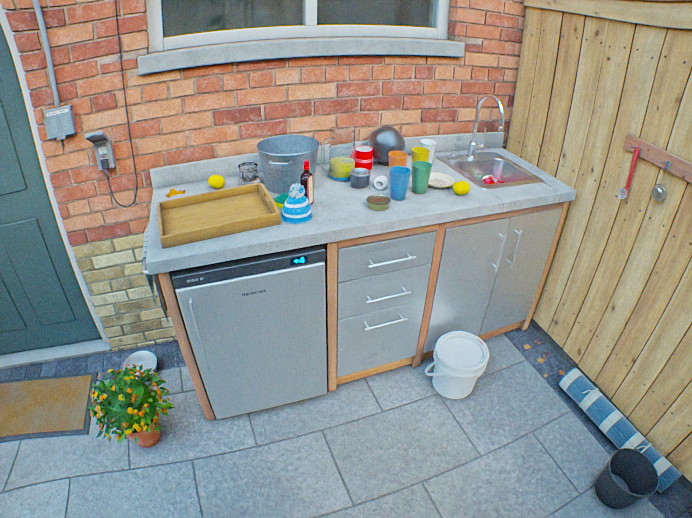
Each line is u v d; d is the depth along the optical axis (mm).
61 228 1691
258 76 1650
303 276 1485
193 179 1756
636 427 1632
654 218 1466
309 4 1616
